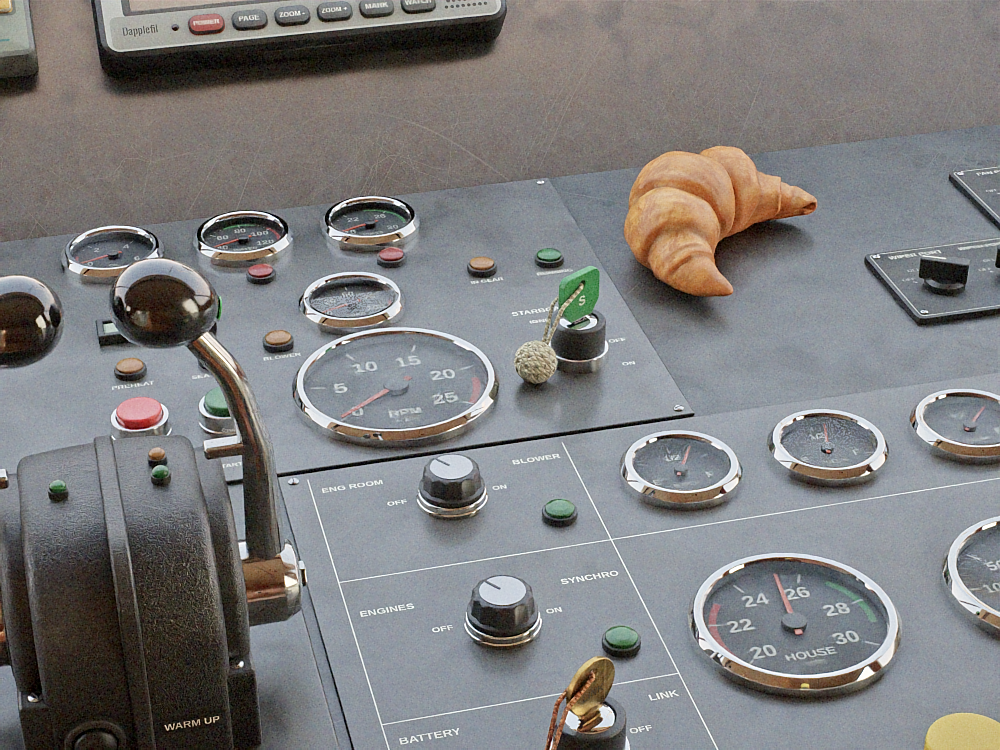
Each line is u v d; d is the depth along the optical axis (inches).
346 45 49.13
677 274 43.89
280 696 32.76
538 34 50.75
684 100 50.77
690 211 44.16
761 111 51.01
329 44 48.97
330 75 49.47
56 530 30.24
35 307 28.94
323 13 48.73
